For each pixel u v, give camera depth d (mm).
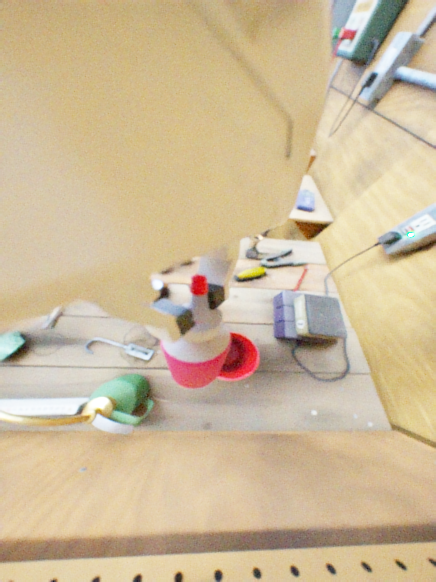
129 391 267
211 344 93
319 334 299
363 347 459
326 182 684
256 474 204
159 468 209
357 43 489
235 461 225
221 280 83
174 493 176
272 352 388
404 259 383
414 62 401
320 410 335
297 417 326
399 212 403
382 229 439
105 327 386
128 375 317
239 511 159
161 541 133
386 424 332
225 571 104
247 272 467
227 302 449
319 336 319
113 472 200
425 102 371
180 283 470
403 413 357
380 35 474
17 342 336
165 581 99
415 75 379
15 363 334
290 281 505
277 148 68
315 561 110
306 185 746
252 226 68
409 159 392
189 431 298
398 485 196
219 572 103
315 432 309
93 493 172
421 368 335
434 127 351
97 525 143
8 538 132
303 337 346
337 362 388
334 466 222
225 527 145
